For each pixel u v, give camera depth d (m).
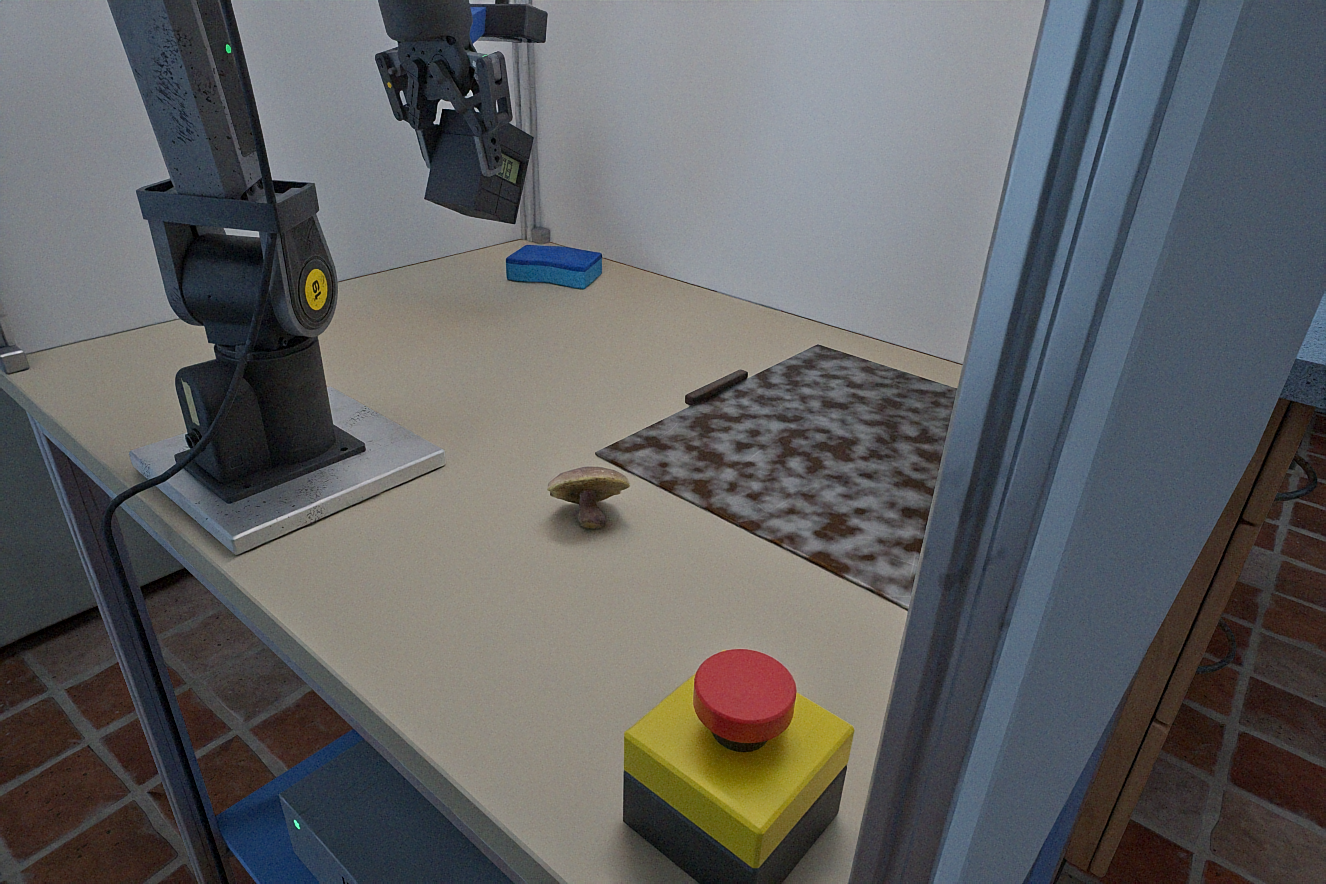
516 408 0.709
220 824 1.083
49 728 1.498
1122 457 0.159
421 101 0.778
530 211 1.134
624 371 0.783
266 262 0.498
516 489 0.597
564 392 0.739
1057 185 0.134
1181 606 0.949
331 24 0.876
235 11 0.806
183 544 0.542
